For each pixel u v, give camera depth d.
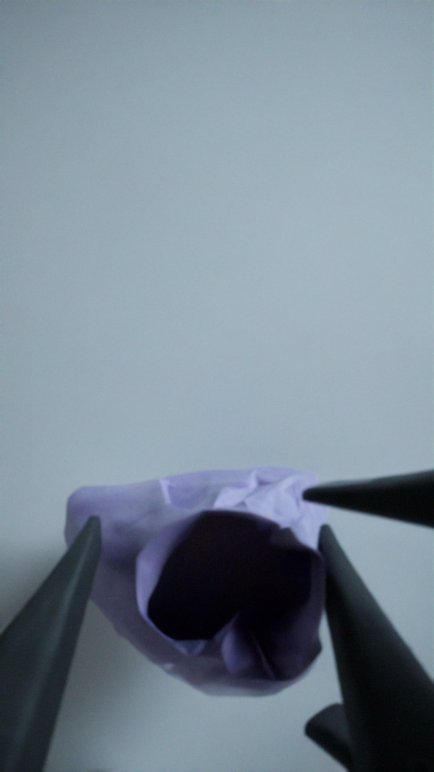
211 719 0.267
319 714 0.181
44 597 0.166
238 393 0.276
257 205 0.281
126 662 0.270
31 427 0.280
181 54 0.288
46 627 0.156
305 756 0.263
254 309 0.278
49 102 0.290
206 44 0.288
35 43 0.293
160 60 0.288
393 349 0.273
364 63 0.283
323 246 0.278
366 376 0.273
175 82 0.287
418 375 0.271
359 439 0.271
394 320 0.274
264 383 0.275
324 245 0.278
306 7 0.286
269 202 0.281
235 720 0.266
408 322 0.273
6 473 0.279
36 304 0.284
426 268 0.274
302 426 0.273
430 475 0.145
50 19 0.293
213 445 0.275
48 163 0.288
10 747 0.127
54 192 0.287
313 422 0.273
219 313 0.279
